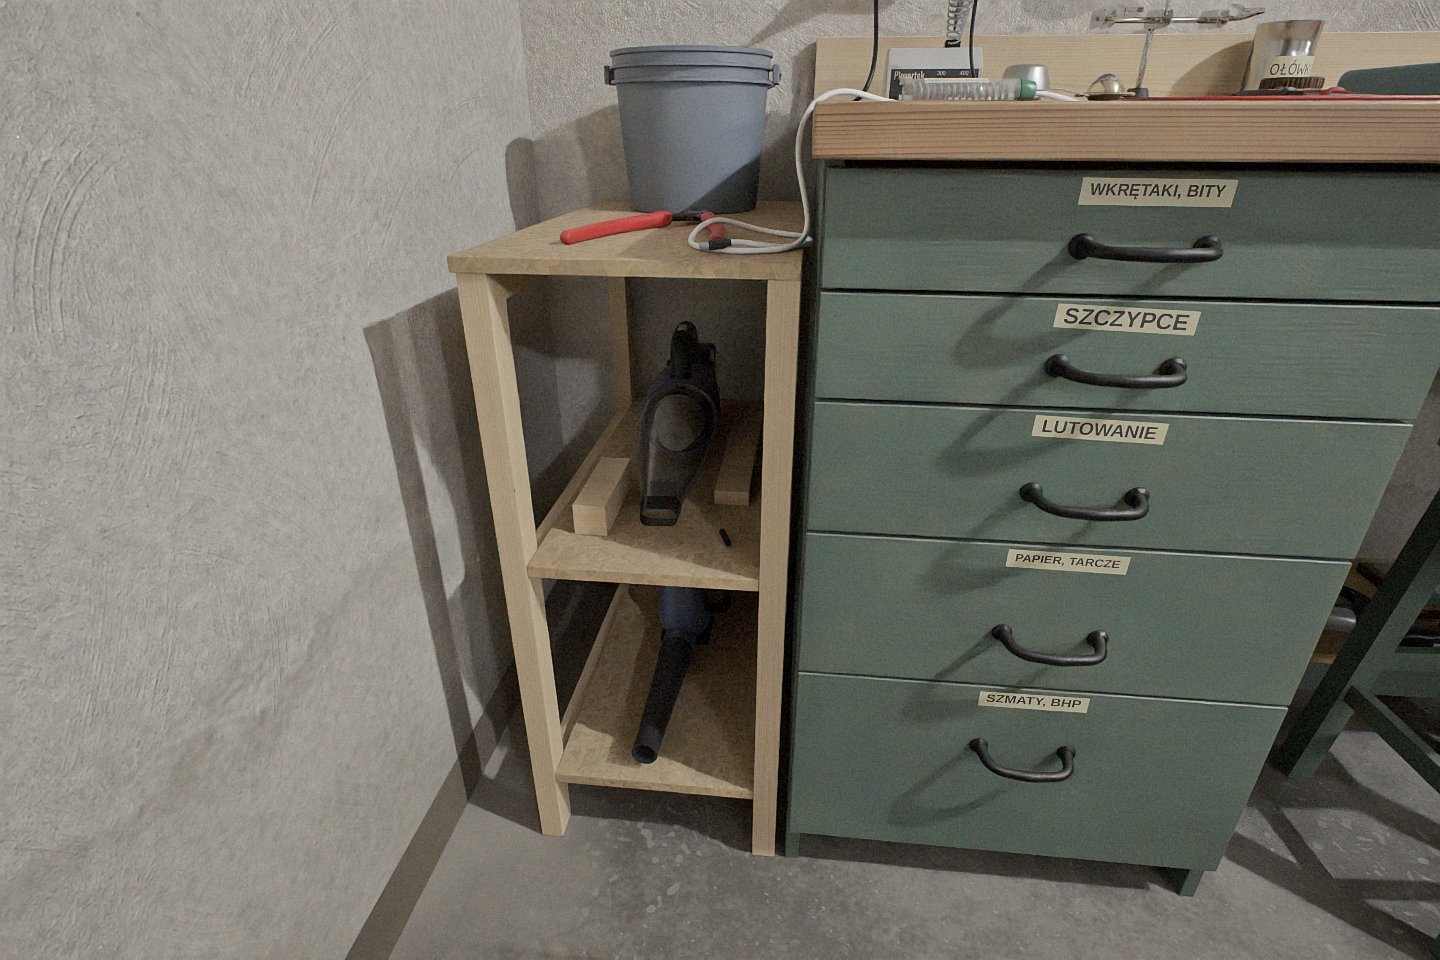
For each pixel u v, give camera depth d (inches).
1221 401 25.06
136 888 20.31
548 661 35.79
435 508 36.28
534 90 45.34
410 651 34.52
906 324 25.06
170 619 21.00
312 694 27.49
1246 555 27.61
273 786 25.61
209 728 22.63
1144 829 33.93
